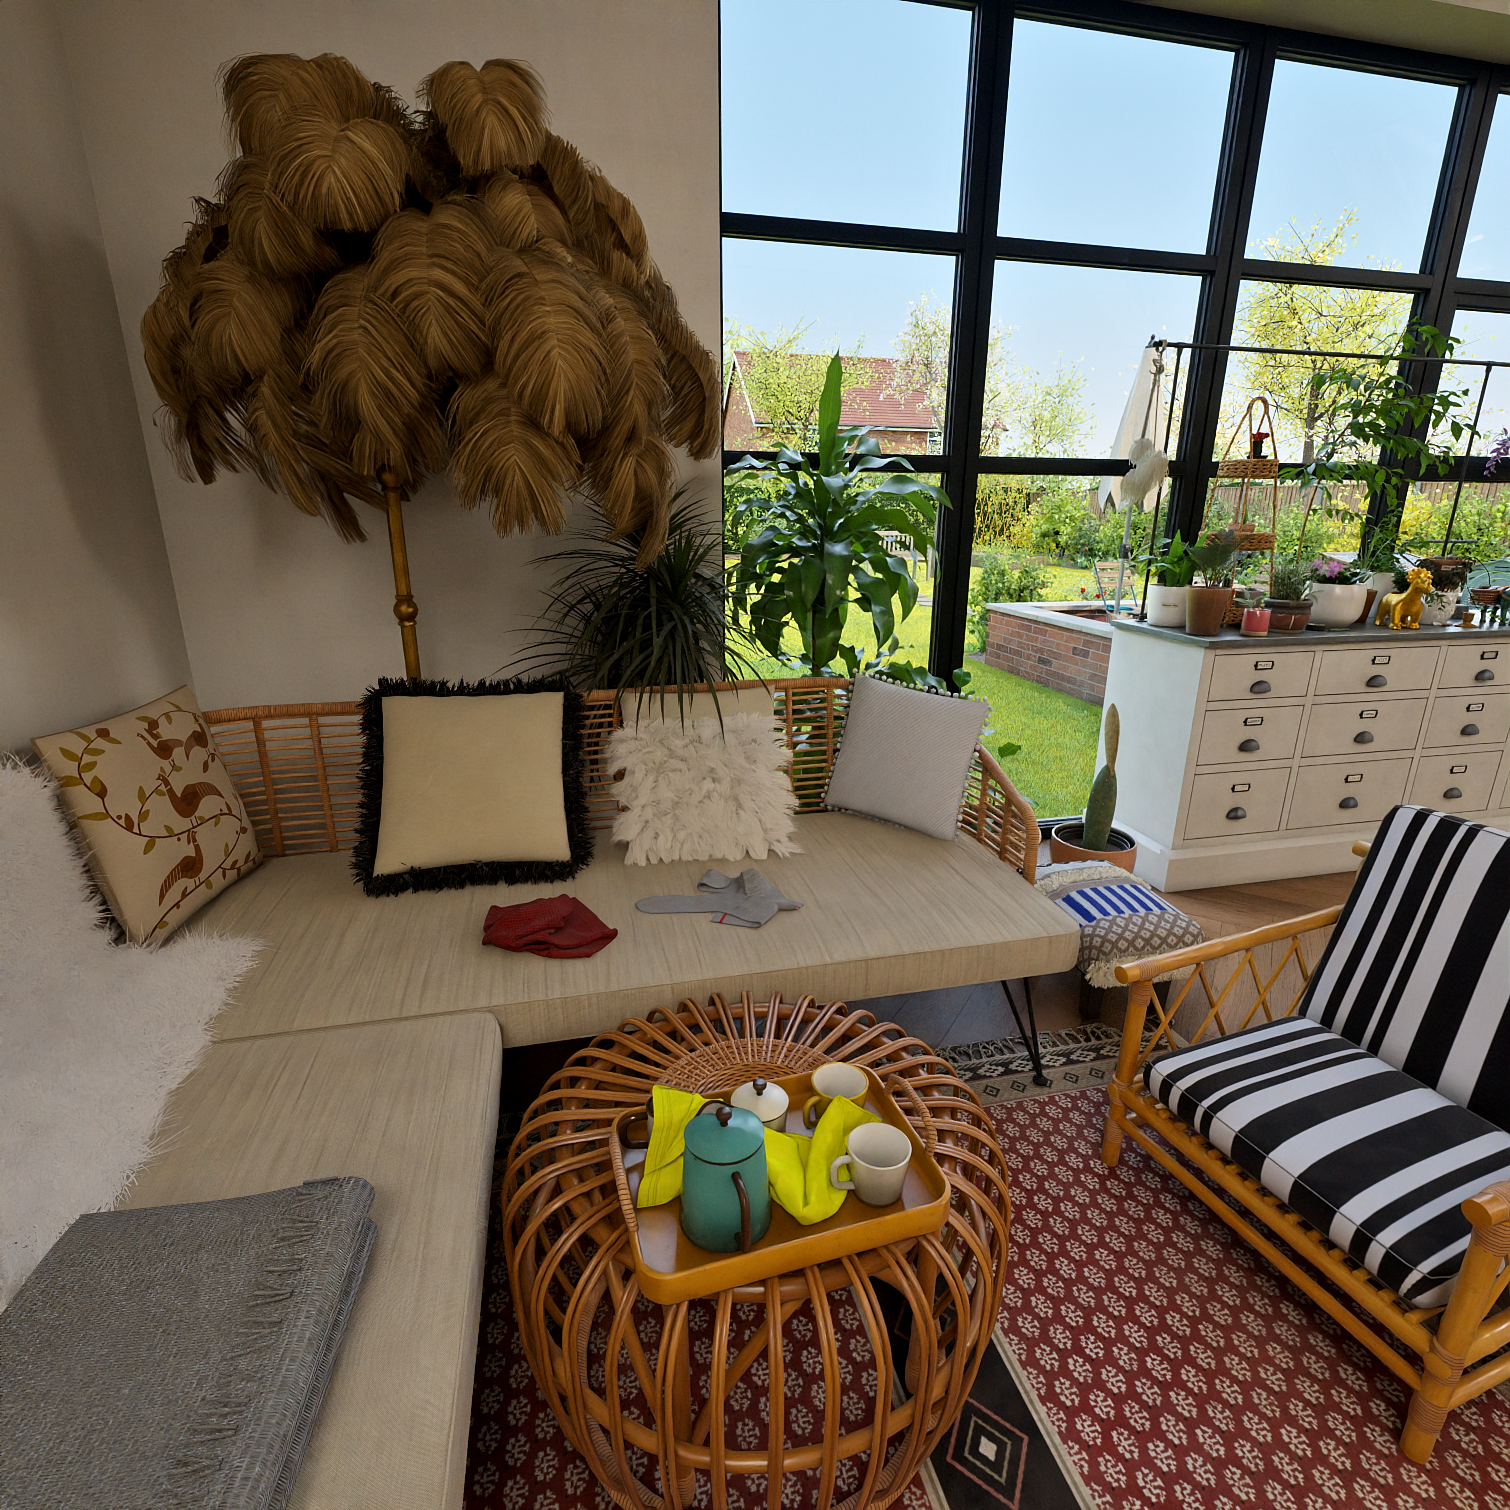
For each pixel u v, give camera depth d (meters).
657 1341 1.305
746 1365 0.965
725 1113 0.937
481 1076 1.247
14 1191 0.955
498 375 1.447
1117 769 3.101
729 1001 1.535
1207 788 2.807
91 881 1.596
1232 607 3.082
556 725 1.978
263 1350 0.739
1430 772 3.030
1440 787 3.064
